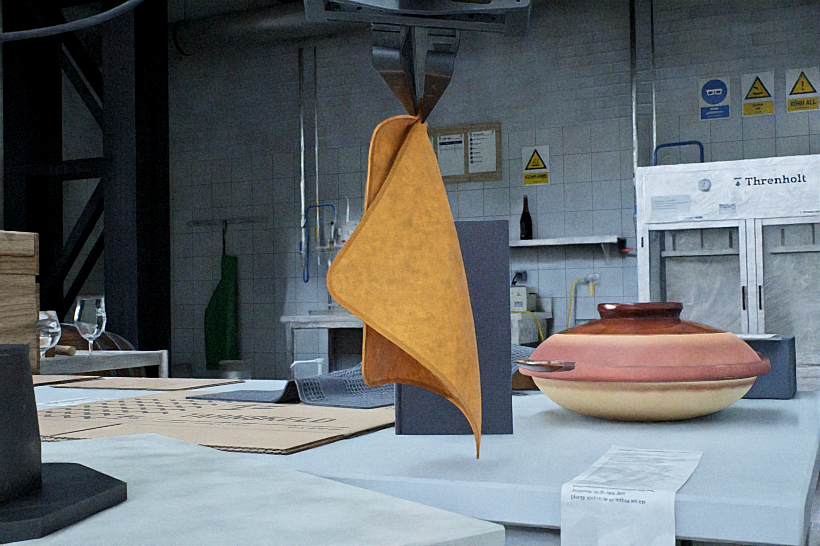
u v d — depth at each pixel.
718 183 5.271
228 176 7.979
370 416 1.011
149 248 6.567
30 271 1.813
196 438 0.864
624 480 0.658
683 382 0.904
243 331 7.892
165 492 0.528
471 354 0.709
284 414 1.044
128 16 6.313
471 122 7.093
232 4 7.606
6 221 6.734
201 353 8.062
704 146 6.402
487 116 7.042
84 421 1.014
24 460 0.485
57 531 0.439
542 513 0.644
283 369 7.728
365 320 0.683
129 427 0.953
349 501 0.495
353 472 0.712
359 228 0.691
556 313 6.802
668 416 0.941
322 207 7.603
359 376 1.345
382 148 0.703
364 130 7.460
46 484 0.508
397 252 0.696
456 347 0.695
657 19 6.544
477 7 0.616
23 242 1.800
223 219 7.985
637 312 0.980
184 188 8.163
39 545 0.414
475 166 7.059
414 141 0.715
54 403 1.271
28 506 0.452
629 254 6.596
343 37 7.550
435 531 0.426
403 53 0.694
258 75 7.873
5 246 1.761
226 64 8.006
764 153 6.245
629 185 6.604
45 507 0.449
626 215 6.609
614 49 6.662
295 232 7.702
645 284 5.426
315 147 7.551
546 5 6.870
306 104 7.680
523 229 6.714
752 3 6.291
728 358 0.921
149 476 0.579
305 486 0.538
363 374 0.691
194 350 8.093
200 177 8.096
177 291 8.176
